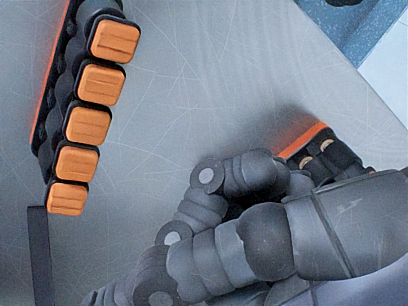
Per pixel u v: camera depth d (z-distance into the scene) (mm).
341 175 326
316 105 347
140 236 349
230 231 129
